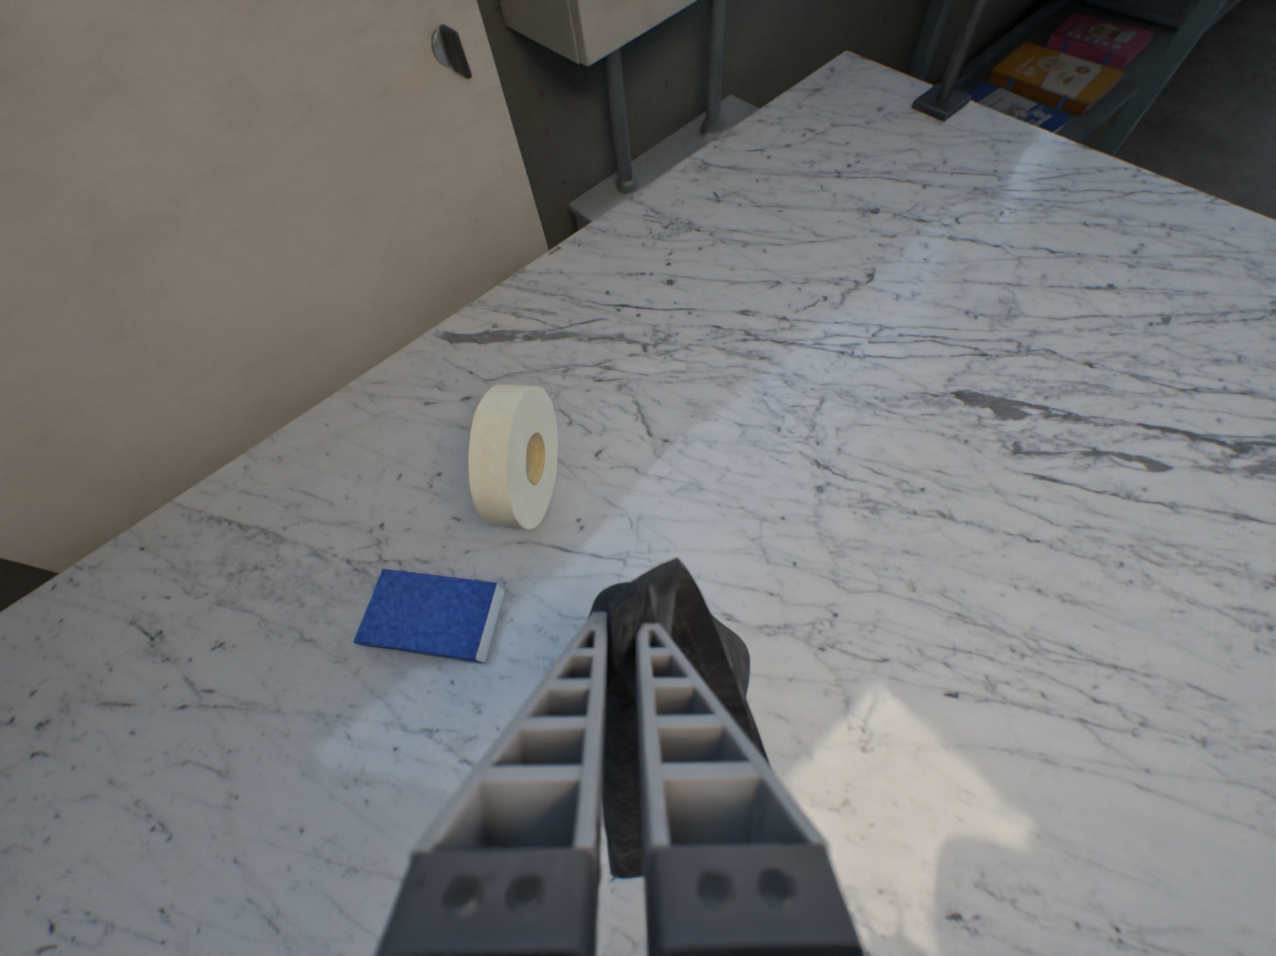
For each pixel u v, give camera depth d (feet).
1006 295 2.119
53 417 1.821
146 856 1.542
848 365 2.047
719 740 0.324
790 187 2.521
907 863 1.363
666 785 0.281
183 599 1.888
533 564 1.816
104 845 1.566
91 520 2.123
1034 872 1.331
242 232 1.839
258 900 1.467
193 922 1.460
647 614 0.444
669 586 0.459
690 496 1.871
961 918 1.306
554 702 0.362
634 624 0.434
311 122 1.772
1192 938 1.254
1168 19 6.396
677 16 3.587
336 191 1.951
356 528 1.945
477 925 0.207
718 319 2.212
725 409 2.015
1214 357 1.908
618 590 0.493
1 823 1.621
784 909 0.214
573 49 2.621
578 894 0.219
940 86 2.597
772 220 2.436
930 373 1.995
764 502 1.833
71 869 1.547
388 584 1.746
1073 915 1.290
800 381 2.037
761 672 1.594
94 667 1.809
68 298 1.651
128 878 1.523
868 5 4.814
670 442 1.975
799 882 0.224
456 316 2.366
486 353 2.254
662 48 3.666
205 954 1.426
